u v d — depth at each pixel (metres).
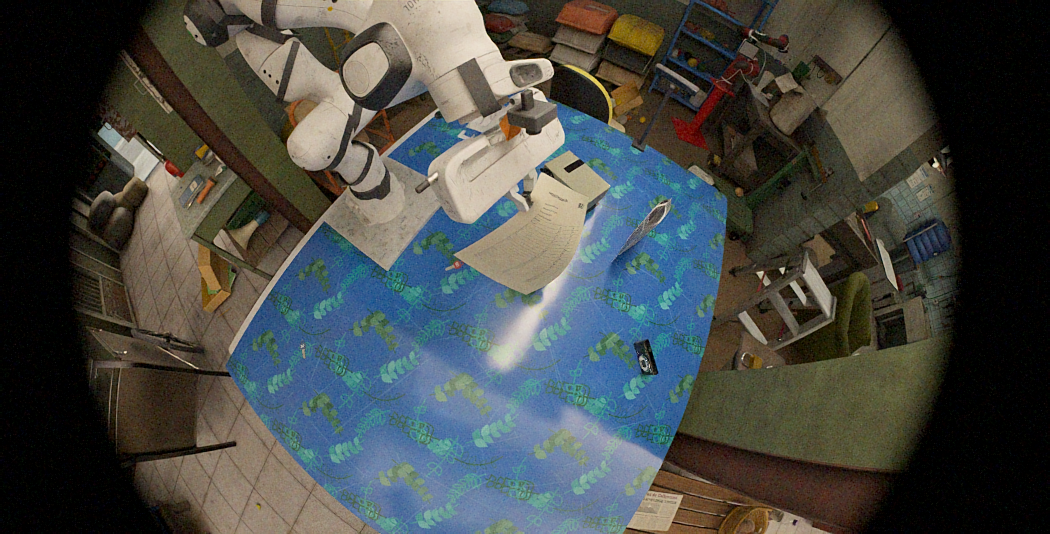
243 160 0.867
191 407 0.690
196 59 0.392
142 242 1.344
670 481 0.776
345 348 0.581
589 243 0.759
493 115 0.949
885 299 1.569
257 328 0.561
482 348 0.618
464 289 0.675
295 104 0.860
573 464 0.512
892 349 0.142
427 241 0.723
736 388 0.483
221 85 0.556
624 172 0.894
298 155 0.372
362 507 0.414
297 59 0.301
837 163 0.945
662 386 0.600
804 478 0.201
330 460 0.454
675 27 2.101
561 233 0.429
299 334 0.577
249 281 1.410
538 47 2.533
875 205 1.525
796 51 1.387
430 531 0.411
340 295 0.636
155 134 0.586
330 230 0.713
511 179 0.292
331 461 0.453
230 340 1.212
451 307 0.654
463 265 0.702
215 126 0.643
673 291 0.716
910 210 1.166
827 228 1.186
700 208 0.865
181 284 1.284
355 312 0.623
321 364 0.555
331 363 0.560
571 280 0.708
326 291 0.636
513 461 0.510
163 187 1.696
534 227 0.378
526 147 0.296
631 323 0.669
